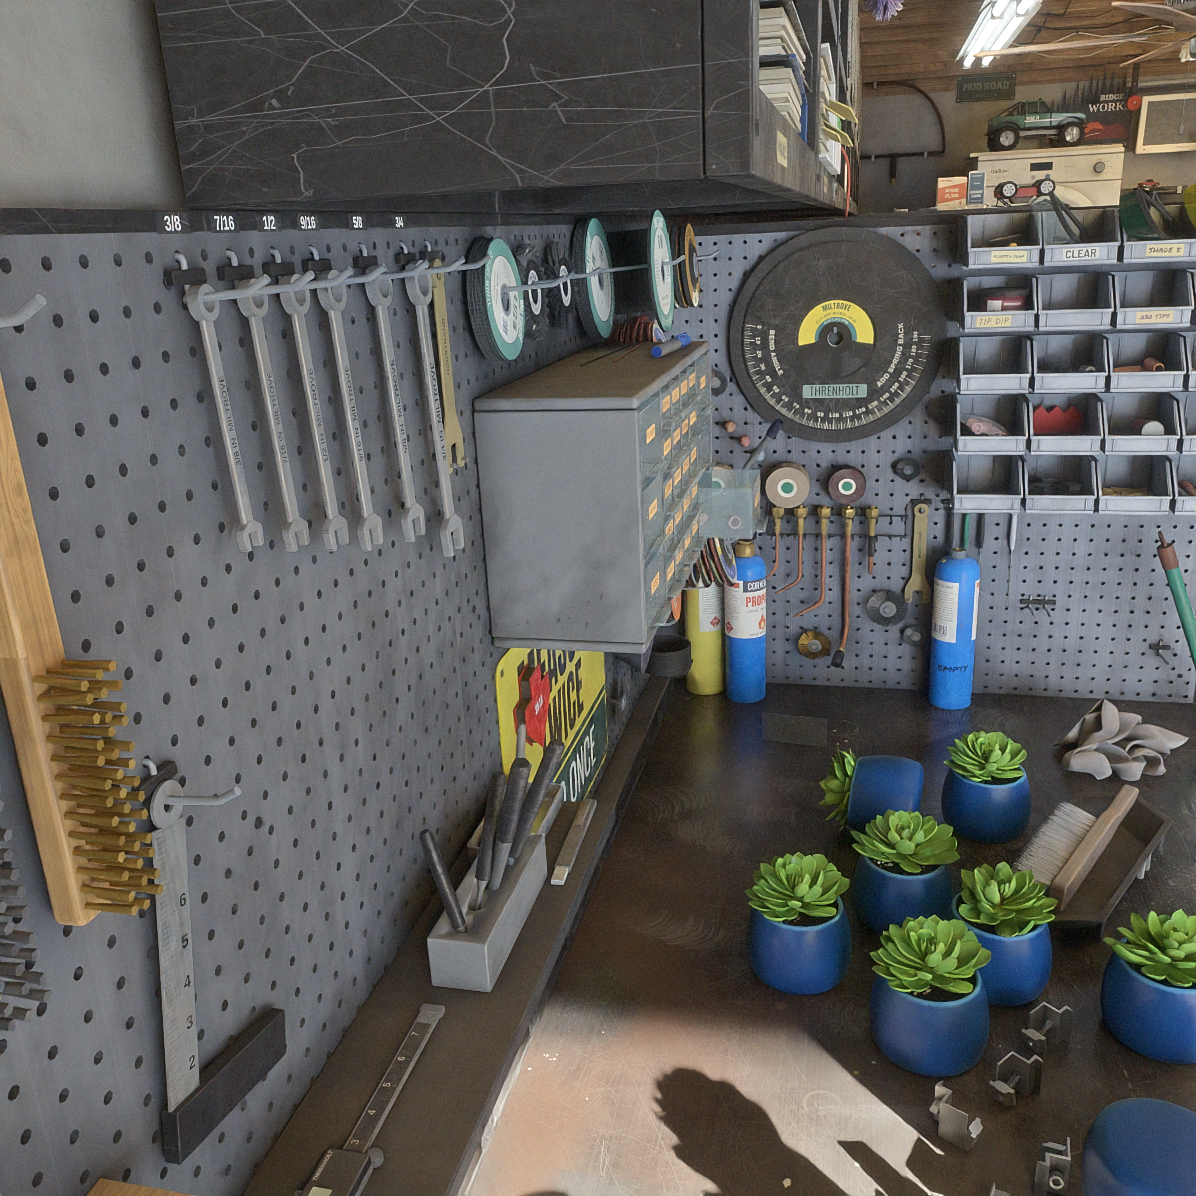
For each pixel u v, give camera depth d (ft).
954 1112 3.279
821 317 5.907
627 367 3.963
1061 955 4.130
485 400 3.367
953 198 11.041
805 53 3.401
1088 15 15.151
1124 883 4.286
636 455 3.307
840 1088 3.549
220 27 1.821
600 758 5.232
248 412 2.158
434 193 1.831
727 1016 3.898
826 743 5.899
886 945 3.628
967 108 20.346
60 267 1.643
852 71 9.515
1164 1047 3.534
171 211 1.900
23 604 1.492
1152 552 5.945
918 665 6.461
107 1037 1.801
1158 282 5.482
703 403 4.845
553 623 3.555
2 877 1.376
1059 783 5.369
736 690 6.430
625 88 1.704
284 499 2.198
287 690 2.339
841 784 4.892
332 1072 2.532
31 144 1.665
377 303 2.615
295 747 2.380
